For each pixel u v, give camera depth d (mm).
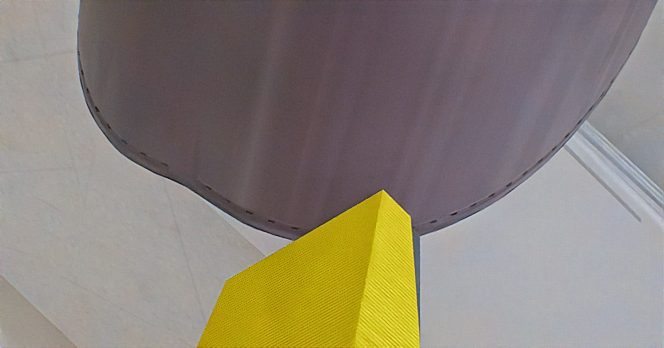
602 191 385
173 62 265
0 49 520
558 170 389
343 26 240
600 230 395
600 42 276
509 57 254
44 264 606
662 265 391
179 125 277
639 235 388
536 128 283
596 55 280
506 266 426
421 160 270
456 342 464
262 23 246
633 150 389
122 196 539
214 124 272
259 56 252
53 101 523
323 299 117
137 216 543
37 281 619
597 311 417
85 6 283
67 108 522
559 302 424
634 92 376
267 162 271
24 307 740
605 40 278
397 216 125
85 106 515
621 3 269
